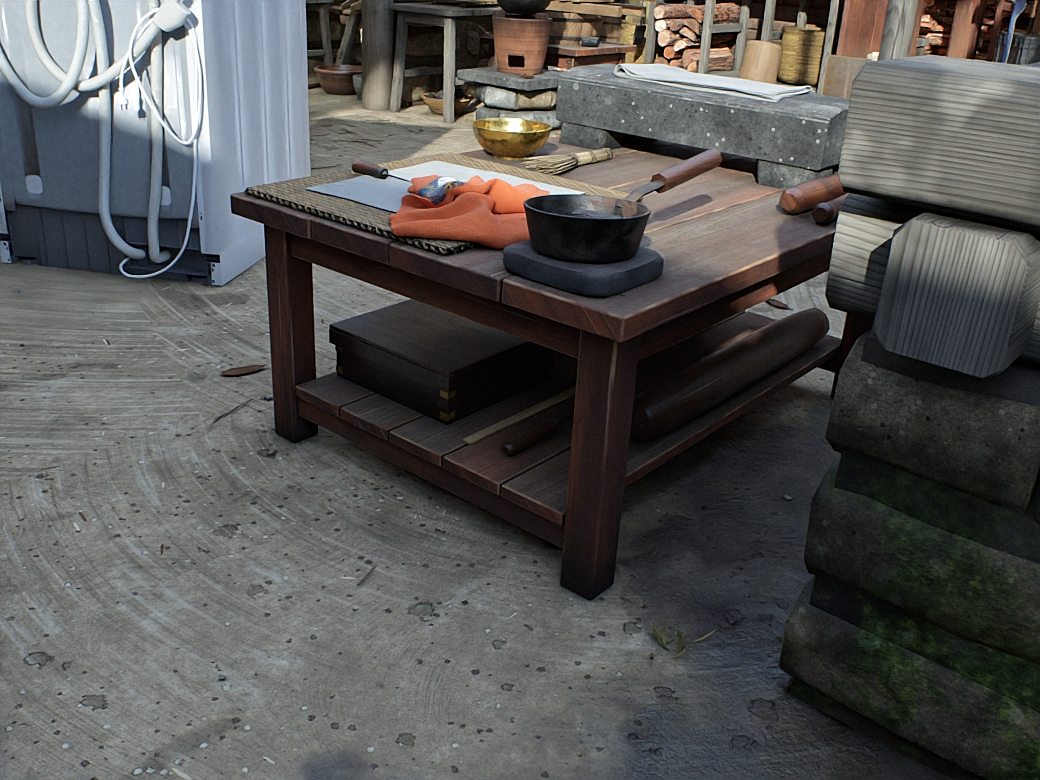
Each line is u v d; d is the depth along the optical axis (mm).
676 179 1329
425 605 1296
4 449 1614
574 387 1671
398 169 1672
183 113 2219
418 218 1354
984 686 1002
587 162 1837
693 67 6082
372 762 1045
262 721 1091
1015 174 803
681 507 1553
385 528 1459
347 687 1148
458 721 1107
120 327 2122
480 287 1232
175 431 1702
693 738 1099
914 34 5773
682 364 1796
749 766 1064
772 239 1433
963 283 845
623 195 1592
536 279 1198
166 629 1224
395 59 4706
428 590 1326
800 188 1548
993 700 993
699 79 1869
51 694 1109
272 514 1478
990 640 974
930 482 979
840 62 3558
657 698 1156
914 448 969
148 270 2416
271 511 1485
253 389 1871
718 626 1284
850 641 1078
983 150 815
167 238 2371
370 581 1338
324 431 1729
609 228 1150
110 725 1071
